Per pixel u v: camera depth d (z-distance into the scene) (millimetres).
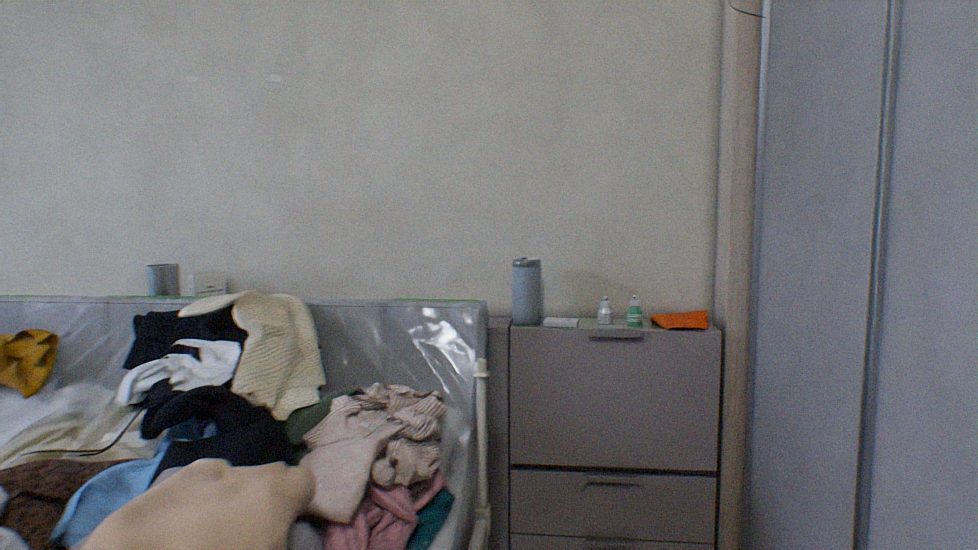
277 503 1062
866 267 1212
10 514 1195
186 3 2168
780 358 1680
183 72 2197
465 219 2148
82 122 2257
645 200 2077
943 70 872
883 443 1027
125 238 2289
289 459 1502
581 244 2115
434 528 1483
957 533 835
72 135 2267
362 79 2132
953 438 845
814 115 1465
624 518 1988
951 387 850
